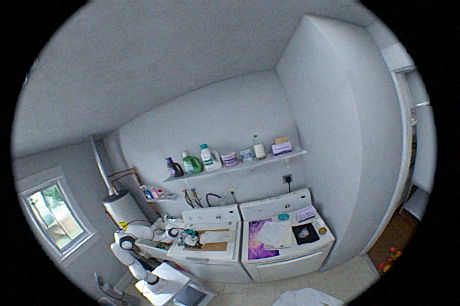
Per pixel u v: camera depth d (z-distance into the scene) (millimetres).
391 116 280
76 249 420
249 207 1179
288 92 1026
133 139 1464
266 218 1102
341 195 571
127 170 1542
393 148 309
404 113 213
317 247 556
